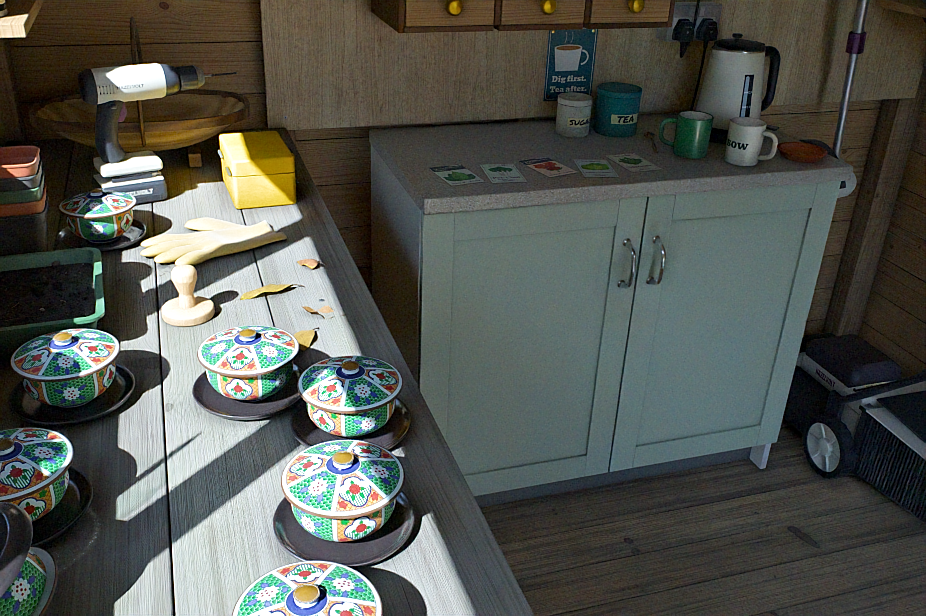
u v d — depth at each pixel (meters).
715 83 2.113
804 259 2.137
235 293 1.308
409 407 1.064
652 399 2.203
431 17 1.797
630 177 1.898
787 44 2.375
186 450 0.974
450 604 0.793
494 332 1.966
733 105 2.108
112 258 1.397
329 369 0.993
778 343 2.246
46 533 0.845
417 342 1.931
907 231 2.783
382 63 2.065
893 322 2.862
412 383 1.111
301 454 0.871
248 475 0.941
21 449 0.843
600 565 2.108
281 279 1.355
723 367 2.228
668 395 2.214
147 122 1.665
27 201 1.298
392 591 0.804
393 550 0.833
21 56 1.905
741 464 2.481
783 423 2.664
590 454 2.212
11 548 0.694
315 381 0.979
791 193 2.035
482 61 2.137
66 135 1.690
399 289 2.035
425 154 1.982
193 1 1.959
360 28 2.014
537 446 2.157
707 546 2.180
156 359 1.138
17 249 1.331
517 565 2.098
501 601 0.799
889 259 2.848
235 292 1.311
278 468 0.953
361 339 1.203
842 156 2.707
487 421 2.074
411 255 1.894
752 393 2.302
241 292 1.312
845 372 2.482
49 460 0.842
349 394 0.958
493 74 2.160
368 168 2.259
